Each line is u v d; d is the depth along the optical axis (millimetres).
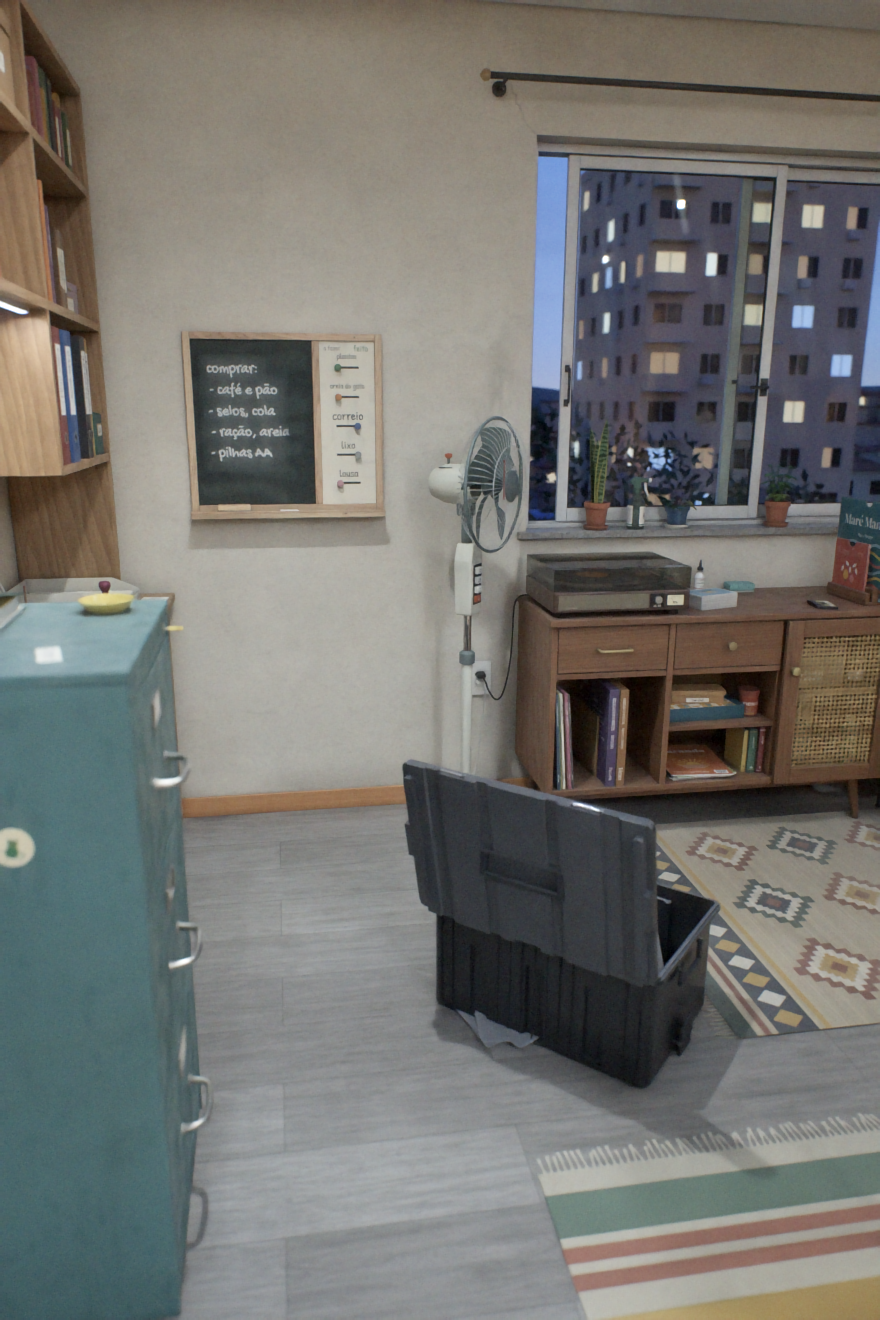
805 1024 2136
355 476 3014
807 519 3398
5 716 1177
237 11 2644
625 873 1750
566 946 1908
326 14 2682
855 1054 2045
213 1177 1712
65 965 1274
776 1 2705
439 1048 2059
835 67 2946
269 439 2942
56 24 2582
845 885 2760
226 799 3213
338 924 2551
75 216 2671
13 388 2158
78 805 1221
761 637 2939
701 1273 1522
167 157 2707
